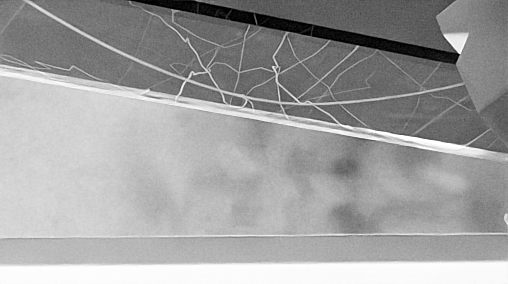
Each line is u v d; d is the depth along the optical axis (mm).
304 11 191
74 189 684
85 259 656
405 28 195
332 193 687
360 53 198
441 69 202
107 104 723
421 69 202
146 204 679
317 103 209
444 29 72
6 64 198
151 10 187
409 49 199
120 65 199
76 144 704
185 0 189
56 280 666
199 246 663
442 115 213
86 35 192
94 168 694
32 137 706
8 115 716
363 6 190
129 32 192
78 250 660
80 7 186
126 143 705
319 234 670
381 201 685
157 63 199
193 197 683
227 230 670
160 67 199
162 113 720
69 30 191
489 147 222
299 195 686
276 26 193
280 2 189
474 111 212
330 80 204
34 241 662
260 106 210
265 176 693
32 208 676
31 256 656
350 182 692
